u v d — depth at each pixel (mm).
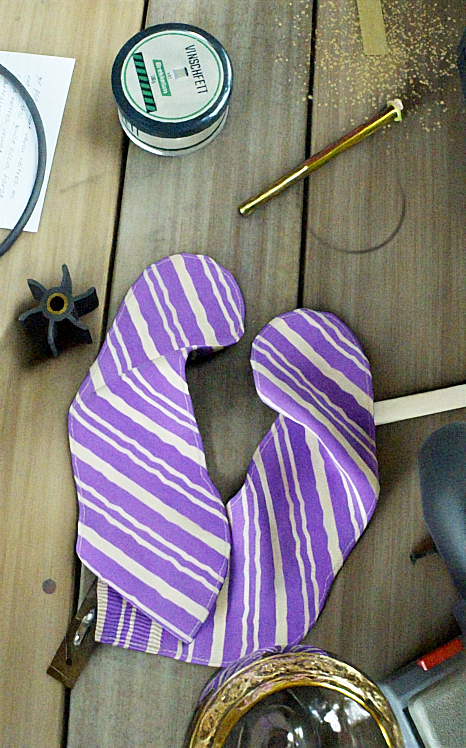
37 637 513
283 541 531
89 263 569
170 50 571
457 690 443
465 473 330
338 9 628
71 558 525
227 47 614
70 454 540
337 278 577
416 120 609
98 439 537
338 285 576
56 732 500
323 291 574
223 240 578
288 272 576
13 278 564
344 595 529
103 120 595
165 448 540
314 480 541
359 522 536
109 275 580
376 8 628
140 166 588
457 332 573
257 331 565
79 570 541
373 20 625
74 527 529
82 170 585
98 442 537
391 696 473
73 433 537
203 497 533
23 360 552
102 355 552
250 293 571
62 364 553
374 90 612
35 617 515
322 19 625
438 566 536
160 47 571
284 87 609
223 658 512
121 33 612
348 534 535
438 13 633
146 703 507
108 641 506
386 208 591
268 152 596
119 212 604
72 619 523
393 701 470
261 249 578
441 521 334
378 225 587
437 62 622
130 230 576
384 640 524
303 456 544
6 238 563
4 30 608
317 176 593
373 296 575
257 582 517
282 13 624
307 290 574
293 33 620
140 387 526
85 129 592
